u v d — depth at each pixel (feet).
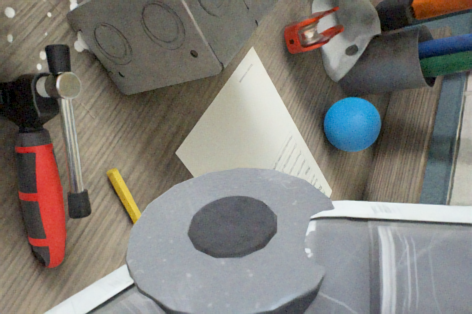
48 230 0.775
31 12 0.855
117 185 0.956
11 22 0.824
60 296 0.867
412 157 1.923
